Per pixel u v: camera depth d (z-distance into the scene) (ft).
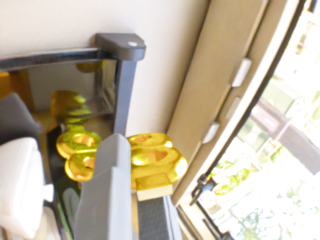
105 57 0.774
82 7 0.585
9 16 0.460
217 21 0.788
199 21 0.887
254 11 0.621
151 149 0.466
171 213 0.380
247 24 0.665
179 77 1.092
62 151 0.600
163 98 1.143
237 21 0.700
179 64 1.023
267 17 0.609
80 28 0.634
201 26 0.915
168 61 0.969
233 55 0.762
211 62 0.878
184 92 1.097
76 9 0.578
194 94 1.028
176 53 0.959
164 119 1.289
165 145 0.498
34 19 0.519
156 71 0.974
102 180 0.296
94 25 0.655
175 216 0.390
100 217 0.236
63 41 0.632
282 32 0.707
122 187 0.293
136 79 0.942
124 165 0.338
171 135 1.297
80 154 0.609
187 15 0.829
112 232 0.216
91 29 0.660
